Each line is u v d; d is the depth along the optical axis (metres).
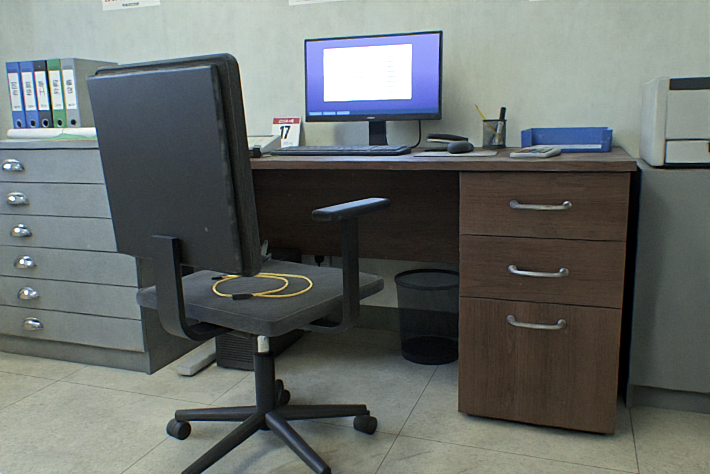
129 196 1.337
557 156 1.653
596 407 1.604
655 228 1.678
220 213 1.182
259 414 1.568
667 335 1.718
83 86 2.515
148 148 1.257
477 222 1.621
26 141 2.131
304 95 2.453
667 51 1.992
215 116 1.122
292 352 2.301
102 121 1.324
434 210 2.190
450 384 1.996
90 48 2.766
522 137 1.838
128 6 2.655
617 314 1.543
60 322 2.197
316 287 1.463
